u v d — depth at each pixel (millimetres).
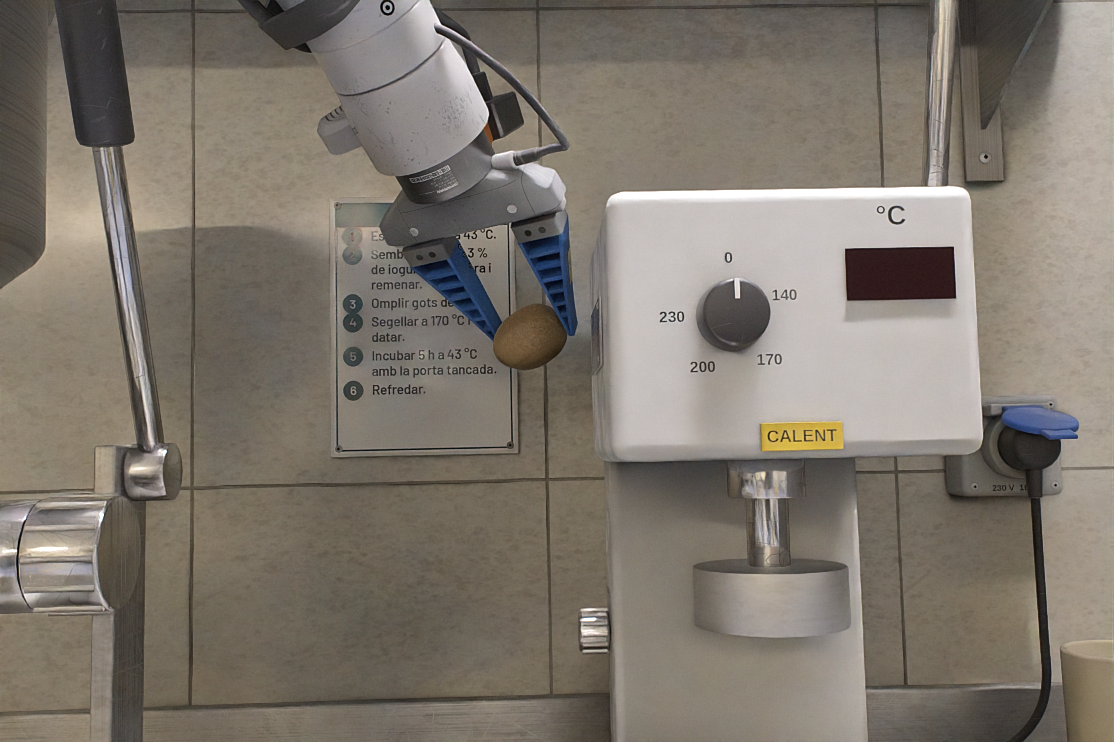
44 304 860
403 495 856
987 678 857
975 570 863
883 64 894
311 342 863
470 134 589
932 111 556
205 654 842
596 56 888
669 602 620
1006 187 888
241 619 845
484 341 862
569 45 888
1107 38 900
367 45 543
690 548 623
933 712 826
